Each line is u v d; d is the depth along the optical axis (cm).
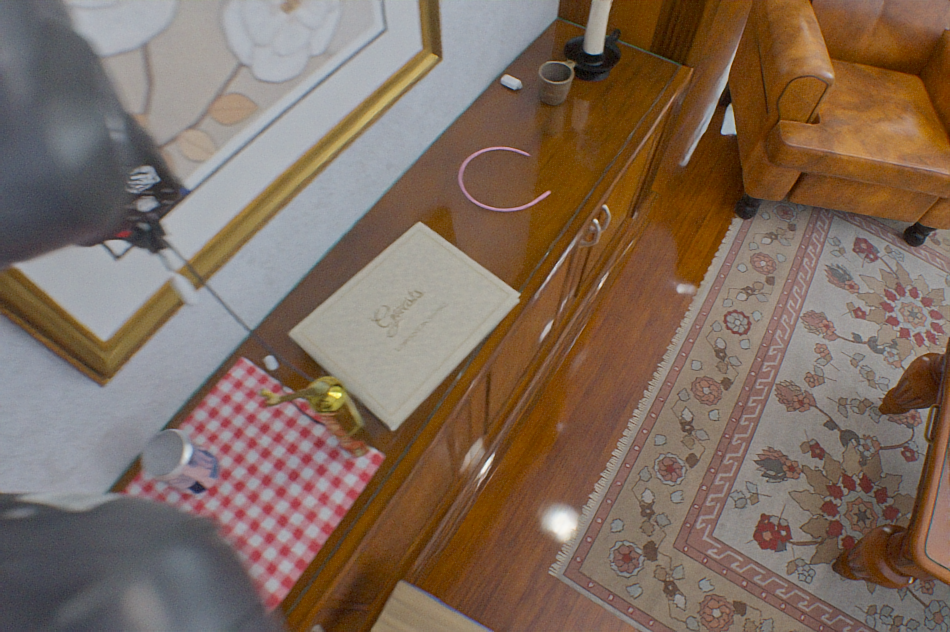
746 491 152.8
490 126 119.9
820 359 173.6
